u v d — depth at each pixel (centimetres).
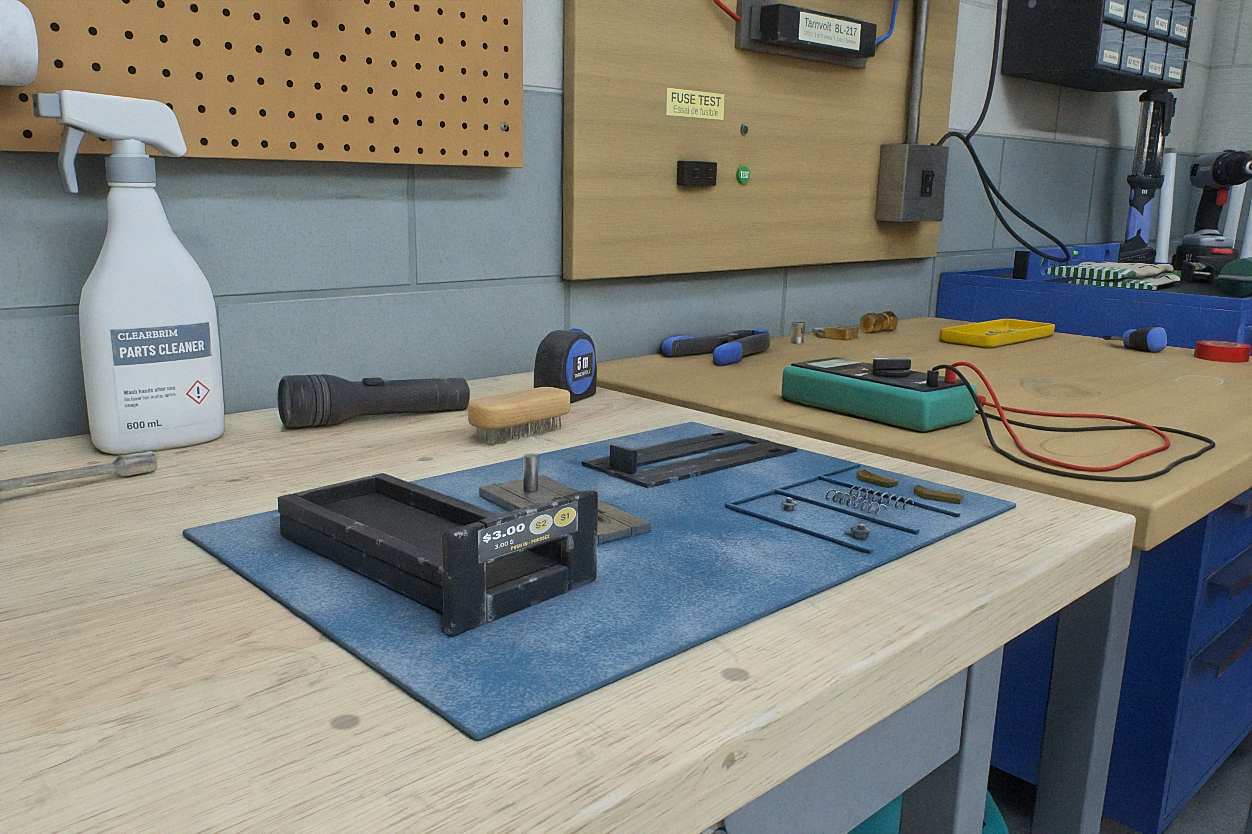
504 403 79.9
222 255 86.5
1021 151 181.5
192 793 34.5
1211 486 76.9
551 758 37.1
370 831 32.7
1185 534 146.8
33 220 76.3
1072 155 196.0
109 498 65.3
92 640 45.6
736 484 70.0
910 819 72.4
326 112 88.1
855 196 145.1
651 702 41.2
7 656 43.9
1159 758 154.2
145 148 78.5
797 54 129.0
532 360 112.2
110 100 70.9
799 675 43.8
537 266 110.3
